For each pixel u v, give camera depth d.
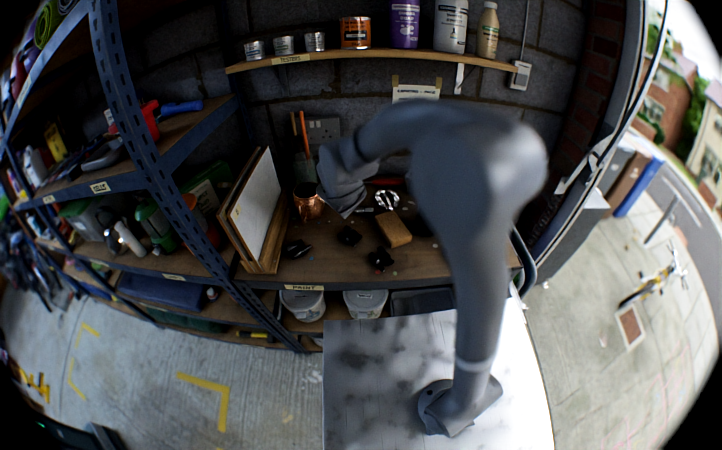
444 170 0.114
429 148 0.120
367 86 0.651
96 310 1.093
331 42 0.555
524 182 0.108
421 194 0.140
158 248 0.555
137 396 0.717
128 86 0.218
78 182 0.307
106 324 1.035
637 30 0.198
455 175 0.108
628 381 0.556
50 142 0.460
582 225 0.925
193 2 0.396
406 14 0.419
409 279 0.548
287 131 0.745
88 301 1.126
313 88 0.649
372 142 0.214
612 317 1.007
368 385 0.359
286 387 0.997
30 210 0.513
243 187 0.471
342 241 0.640
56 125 0.426
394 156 0.826
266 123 0.719
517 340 0.391
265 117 0.704
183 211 0.395
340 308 0.916
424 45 0.560
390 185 0.810
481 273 0.133
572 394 0.723
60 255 0.831
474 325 0.158
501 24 0.485
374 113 0.713
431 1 0.465
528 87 0.618
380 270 0.568
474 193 0.102
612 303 1.093
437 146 0.114
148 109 0.326
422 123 0.164
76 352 0.705
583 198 0.669
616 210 1.749
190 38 0.482
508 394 0.306
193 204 0.515
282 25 0.508
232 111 0.588
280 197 0.695
